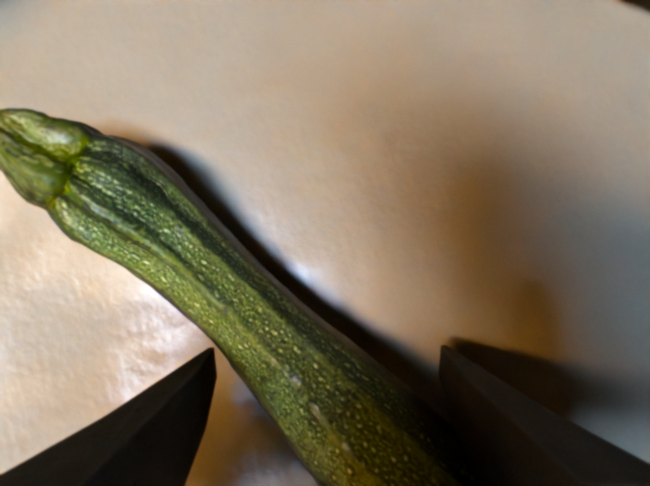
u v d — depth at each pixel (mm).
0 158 103
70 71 140
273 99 138
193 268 110
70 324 137
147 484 85
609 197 133
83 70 140
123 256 110
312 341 107
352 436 99
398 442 99
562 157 134
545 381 131
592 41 135
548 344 131
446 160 135
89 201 101
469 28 136
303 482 132
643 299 131
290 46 138
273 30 139
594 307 131
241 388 134
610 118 134
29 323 137
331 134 137
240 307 109
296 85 138
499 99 135
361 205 135
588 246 132
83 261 138
